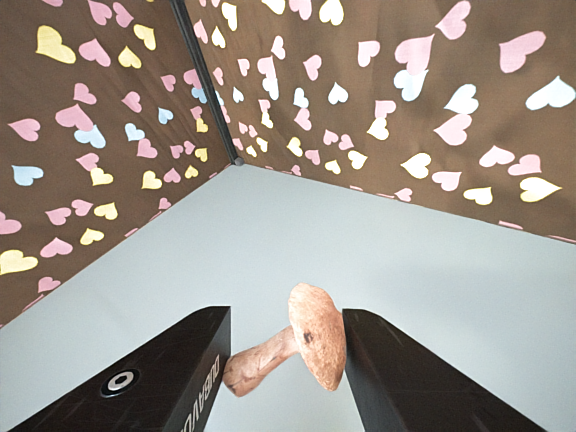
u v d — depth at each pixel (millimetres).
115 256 395
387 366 60
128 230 428
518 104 218
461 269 266
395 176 353
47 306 333
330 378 66
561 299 222
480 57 213
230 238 379
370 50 263
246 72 394
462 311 231
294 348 81
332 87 320
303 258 320
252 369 80
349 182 418
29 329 306
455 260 277
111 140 363
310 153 429
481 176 280
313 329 69
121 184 395
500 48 201
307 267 308
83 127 328
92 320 301
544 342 199
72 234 356
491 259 269
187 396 53
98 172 361
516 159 247
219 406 206
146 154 414
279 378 215
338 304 261
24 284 324
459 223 319
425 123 279
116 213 402
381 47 255
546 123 214
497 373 189
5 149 272
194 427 57
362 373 67
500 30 194
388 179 364
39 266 333
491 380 186
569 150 217
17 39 254
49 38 274
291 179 490
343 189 430
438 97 254
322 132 381
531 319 214
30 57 266
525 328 210
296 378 212
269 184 490
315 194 433
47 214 324
